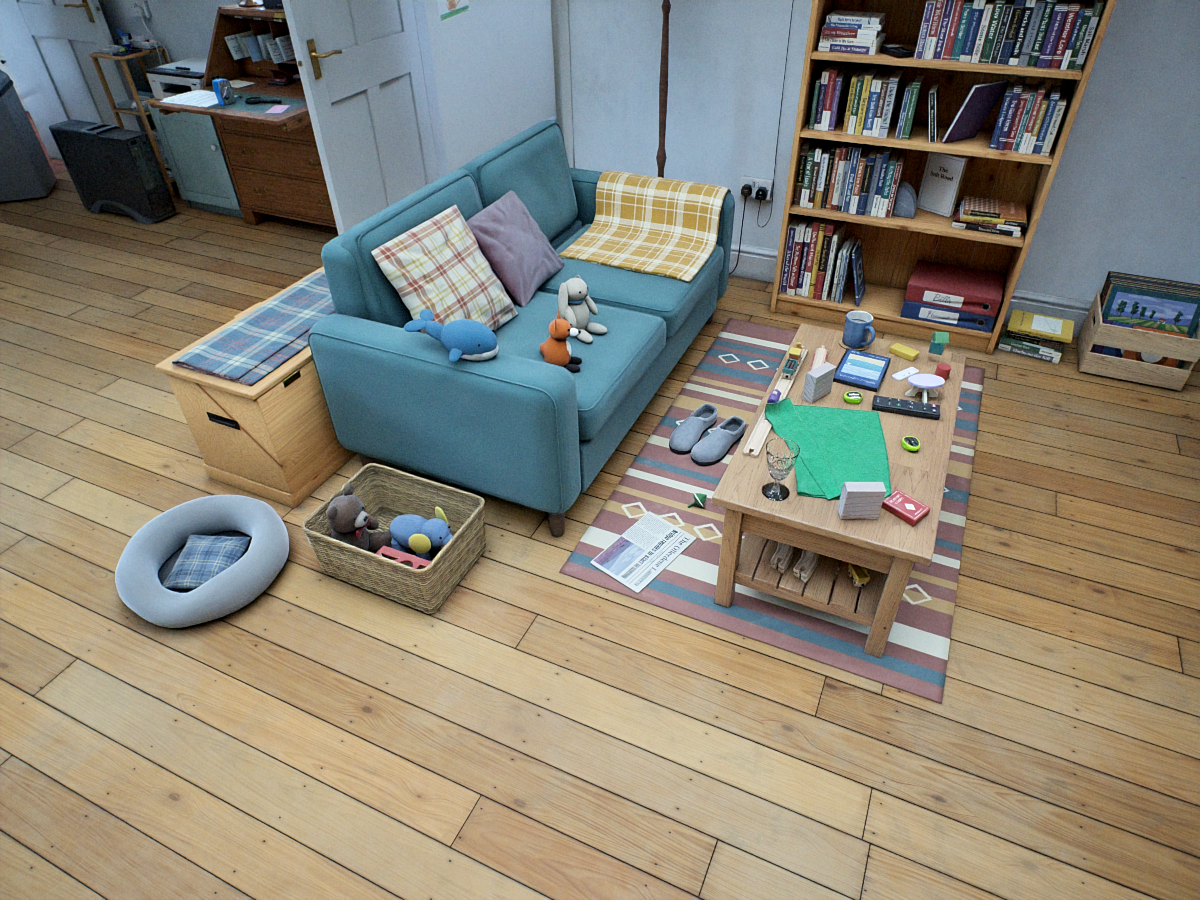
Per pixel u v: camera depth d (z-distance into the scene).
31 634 2.120
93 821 1.707
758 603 2.161
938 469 1.953
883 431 2.081
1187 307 2.915
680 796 1.732
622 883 1.589
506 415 2.078
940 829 1.665
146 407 2.978
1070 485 2.539
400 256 2.229
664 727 1.867
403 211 2.338
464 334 2.031
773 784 1.751
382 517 2.460
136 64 4.713
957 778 1.755
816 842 1.648
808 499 1.871
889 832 1.662
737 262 3.723
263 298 3.687
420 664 2.022
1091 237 3.065
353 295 2.266
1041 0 2.494
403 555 2.191
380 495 2.437
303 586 2.242
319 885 1.595
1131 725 1.853
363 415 2.352
